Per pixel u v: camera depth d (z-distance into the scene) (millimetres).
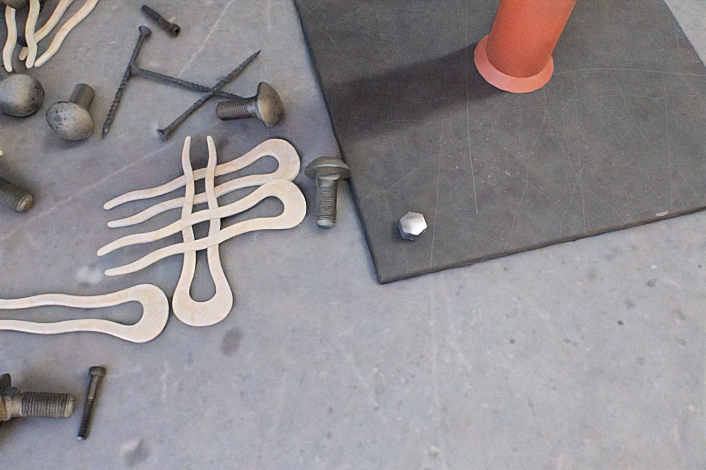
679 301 402
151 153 432
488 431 360
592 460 356
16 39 454
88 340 372
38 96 430
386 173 425
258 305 387
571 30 492
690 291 406
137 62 466
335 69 463
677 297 404
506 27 427
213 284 392
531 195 423
